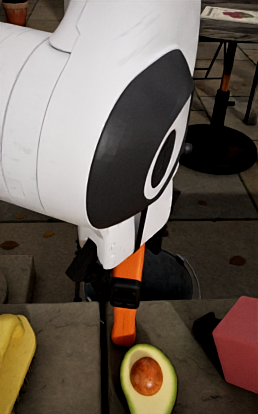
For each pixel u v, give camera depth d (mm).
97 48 185
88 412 463
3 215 1612
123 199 195
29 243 1490
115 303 467
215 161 1905
